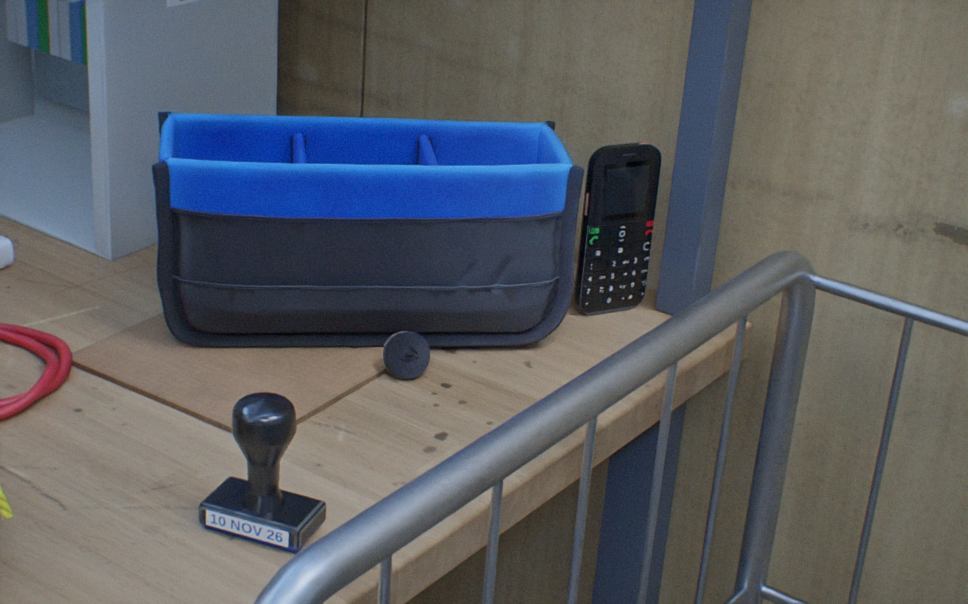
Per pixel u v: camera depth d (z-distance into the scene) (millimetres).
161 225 1013
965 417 1112
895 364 1131
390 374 1050
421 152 1097
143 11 1133
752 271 998
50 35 1320
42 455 926
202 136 1087
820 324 1157
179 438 955
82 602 801
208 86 1212
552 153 1085
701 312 938
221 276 1031
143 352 1044
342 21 1334
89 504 883
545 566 1393
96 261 1181
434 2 1271
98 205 1171
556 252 1068
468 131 1117
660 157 1123
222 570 834
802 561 1231
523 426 797
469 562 1448
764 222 1158
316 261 1034
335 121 1100
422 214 1038
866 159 1095
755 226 1163
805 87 1105
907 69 1058
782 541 1237
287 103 1401
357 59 1338
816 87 1100
